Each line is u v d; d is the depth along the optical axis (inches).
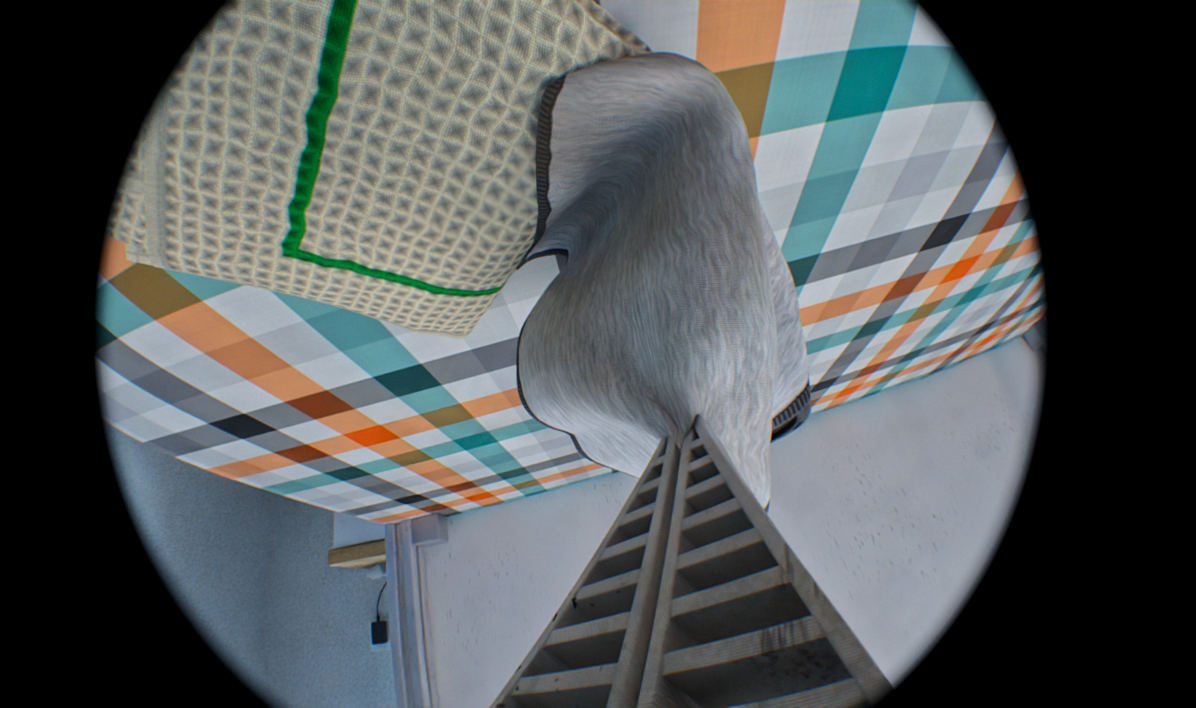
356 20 3.43
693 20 4.89
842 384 19.66
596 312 5.03
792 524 20.71
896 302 13.28
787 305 4.64
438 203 5.32
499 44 3.91
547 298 6.10
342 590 47.00
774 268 4.66
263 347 8.10
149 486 36.23
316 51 3.54
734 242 3.87
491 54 3.98
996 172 8.53
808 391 4.44
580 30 3.96
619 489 23.09
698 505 3.04
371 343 8.84
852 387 20.62
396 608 19.73
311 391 9.82
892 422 22.31
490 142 4.78
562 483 22.60
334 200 4.92
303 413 10.59
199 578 38.62
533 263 7.94
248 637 41.97
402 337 8.91
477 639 20.16
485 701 18.58
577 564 21.33
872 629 17.60
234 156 4.11
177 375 8.10
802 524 20.70
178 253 4.86
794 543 20.18
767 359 3.89
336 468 14.14
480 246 5.89
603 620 2.43
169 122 3.53
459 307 7.35
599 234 6.33
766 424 4.20
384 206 5.18
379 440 12.96
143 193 4.20
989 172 8.49
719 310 3.86
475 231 5.69
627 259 4.93
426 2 3.46
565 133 4.61
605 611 2.77
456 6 3.55
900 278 11.90
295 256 5.46
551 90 4.23
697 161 4.24
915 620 17.10
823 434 22.84
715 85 3.98
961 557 17.95
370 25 3.50
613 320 4.80
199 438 10.47
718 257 3.91
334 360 9.02
